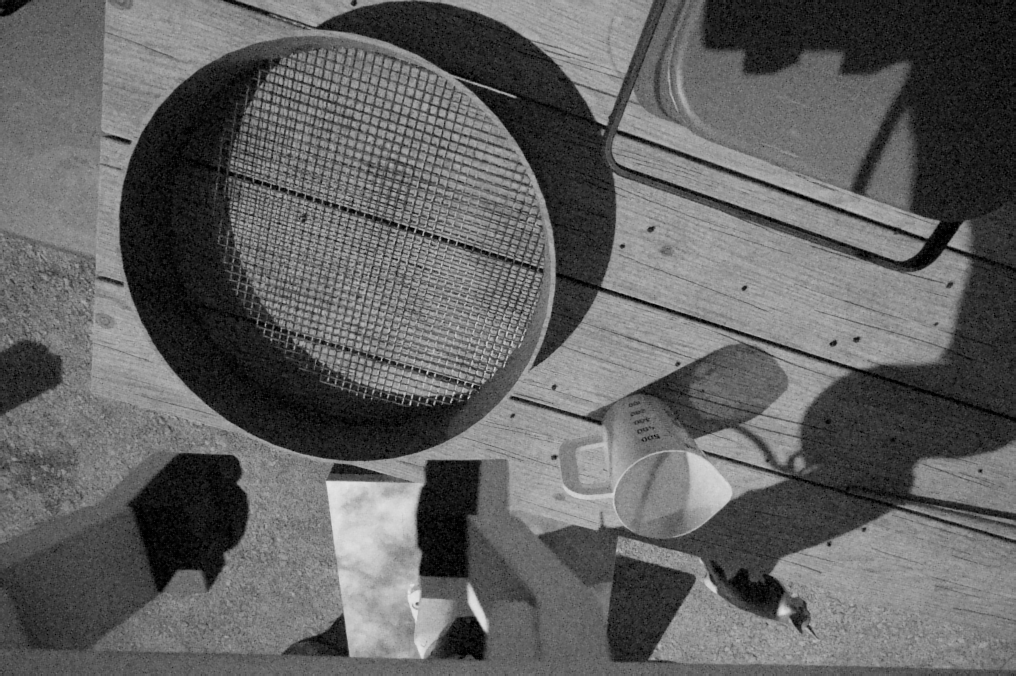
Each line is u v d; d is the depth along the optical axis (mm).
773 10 267
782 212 500
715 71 278
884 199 301
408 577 748
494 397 515
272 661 51
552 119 475
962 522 625
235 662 50
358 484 692
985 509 618
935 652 1826
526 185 496
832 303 531
